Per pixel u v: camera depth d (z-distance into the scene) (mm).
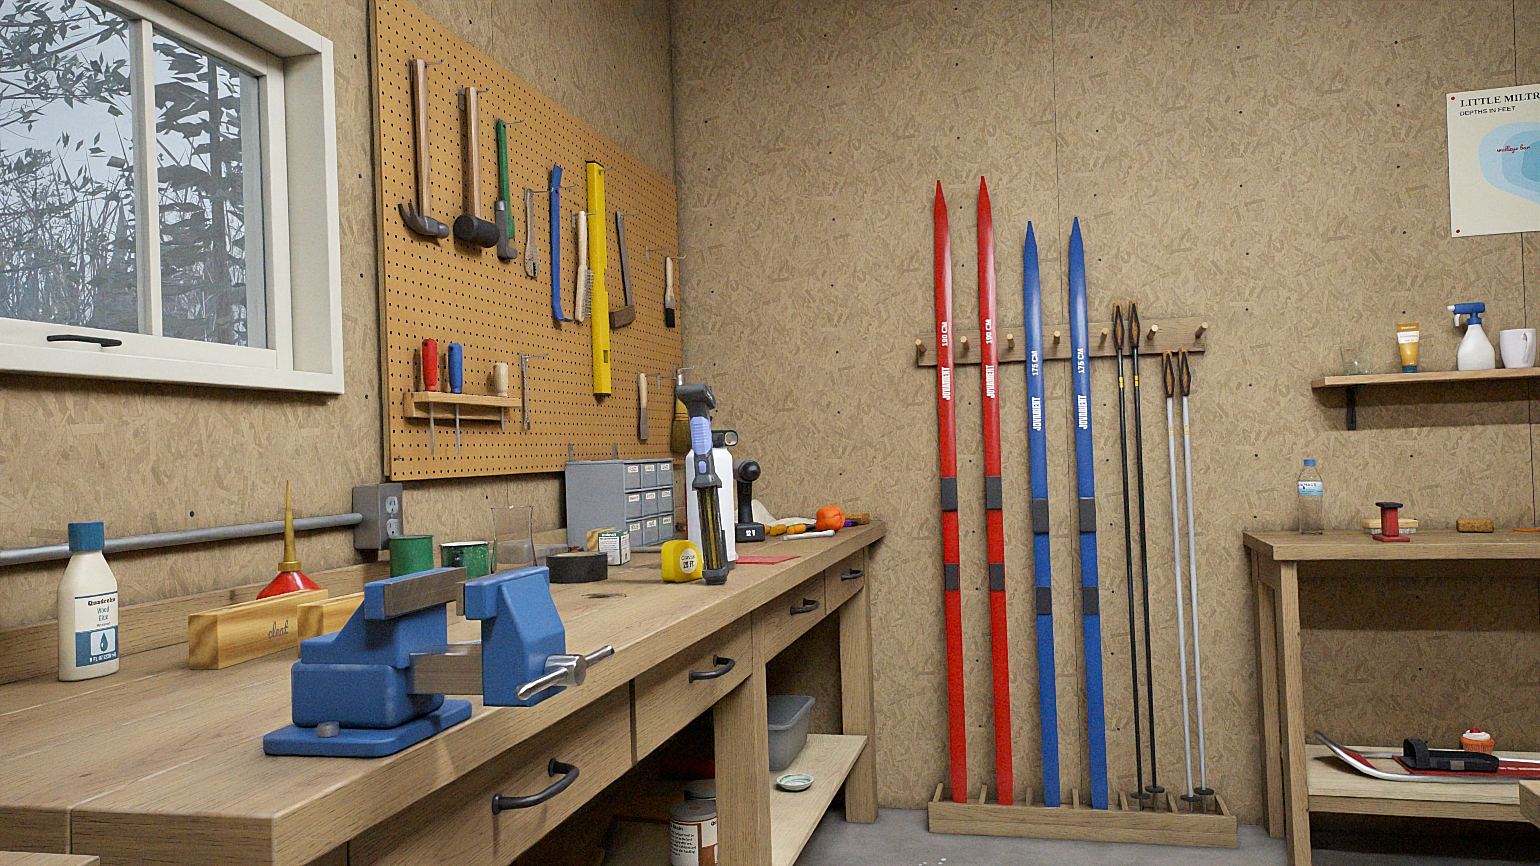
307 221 1845
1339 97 3155
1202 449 3233
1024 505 3352
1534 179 3036
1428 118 3101
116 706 1095
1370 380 2982
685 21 3621
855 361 3479
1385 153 3126
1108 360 3298
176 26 1630
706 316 3597
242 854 737
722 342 3583
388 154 1992
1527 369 2896
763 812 2097
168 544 1475
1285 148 3187
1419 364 3101
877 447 3460
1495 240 3060
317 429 1807
